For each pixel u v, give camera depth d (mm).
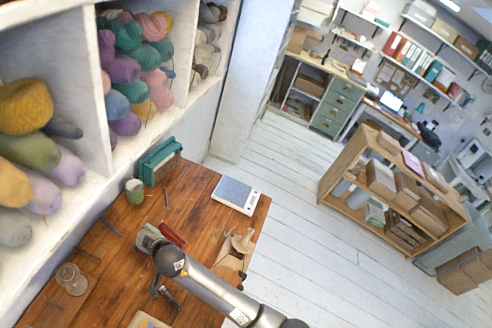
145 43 419
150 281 867
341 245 1866
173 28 417
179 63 485
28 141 306
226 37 609
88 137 372
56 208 370
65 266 721
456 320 1460
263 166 2303
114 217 1001
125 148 492
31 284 780
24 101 261
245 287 1641
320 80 2596
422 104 1825
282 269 1724
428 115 1930
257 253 1785
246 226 1010
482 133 1462
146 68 403
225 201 1044
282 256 1781
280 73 2880
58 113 357
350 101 2174
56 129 342
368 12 1478
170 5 373
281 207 2037
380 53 1837
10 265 346
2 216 312
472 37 884
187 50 448
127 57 349
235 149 2140
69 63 260
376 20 1491
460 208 1167
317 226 1955
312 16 1893
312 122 2694
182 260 501
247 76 1525
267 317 445
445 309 1532
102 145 372
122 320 790
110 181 445
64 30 218
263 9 1072
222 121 1971
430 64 1425
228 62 1542
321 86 2372
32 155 308
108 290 841
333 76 2091
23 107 265
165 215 1017
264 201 1090
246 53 1383
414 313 1528
